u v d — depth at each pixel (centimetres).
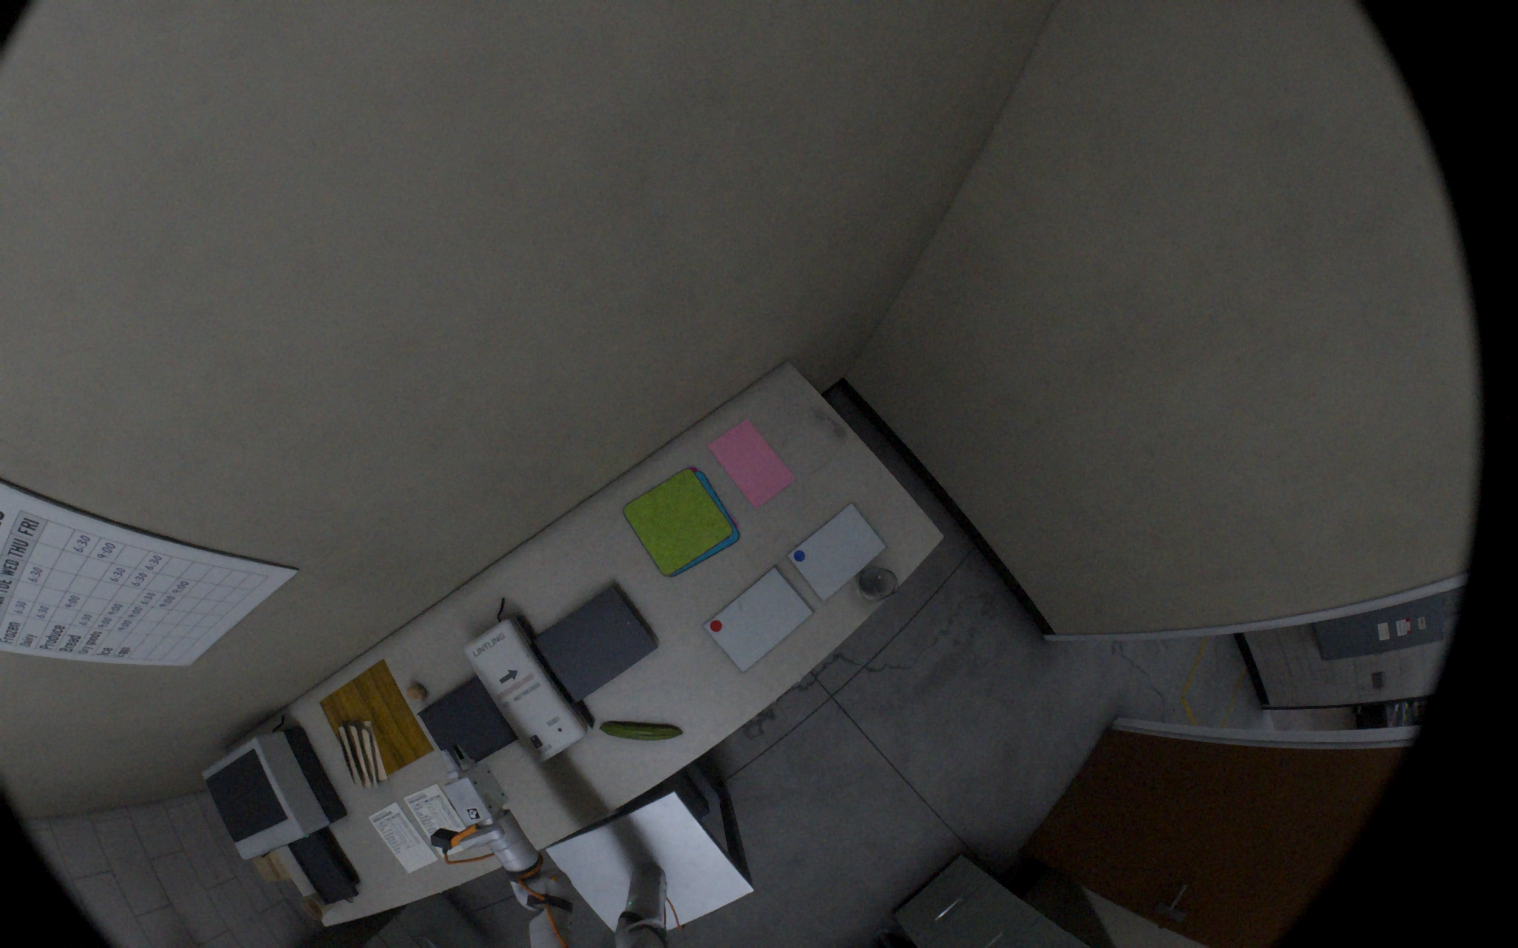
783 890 124.6
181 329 18.6
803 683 168.0
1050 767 140.3
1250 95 24.8
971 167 97.5
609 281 52.2
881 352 182.2
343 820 66.6
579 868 76.7
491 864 68.3
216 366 22.9
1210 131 37.5
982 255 112.7
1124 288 77.2
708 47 32.0
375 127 21.1
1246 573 62.9
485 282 39.6
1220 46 24.4
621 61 28.9
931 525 108.3
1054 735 147.8
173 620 30.9
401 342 37.4
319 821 57.4
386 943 64.0
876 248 102.4
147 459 20.6
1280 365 43.4
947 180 95.3
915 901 111.1
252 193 17.5
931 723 157.6
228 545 34.6
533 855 48.8
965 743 151.9
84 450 14.1
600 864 77.7
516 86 25.7
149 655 28.7
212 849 55.9
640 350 70.5
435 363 42.9
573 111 30.6
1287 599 47.9
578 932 111.1
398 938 70.0
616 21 25.4
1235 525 65.4
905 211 94.6
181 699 40.1
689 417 112.3
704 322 77.0
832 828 138.3
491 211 33.7
